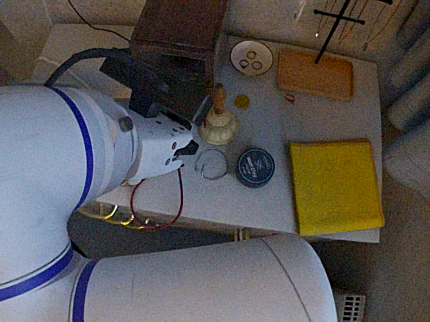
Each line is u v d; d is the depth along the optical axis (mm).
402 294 626
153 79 263
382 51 632
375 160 591
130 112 301
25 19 701
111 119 217
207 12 489
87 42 669
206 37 474
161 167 308
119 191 576
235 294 149
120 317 144
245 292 149
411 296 589
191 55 475
